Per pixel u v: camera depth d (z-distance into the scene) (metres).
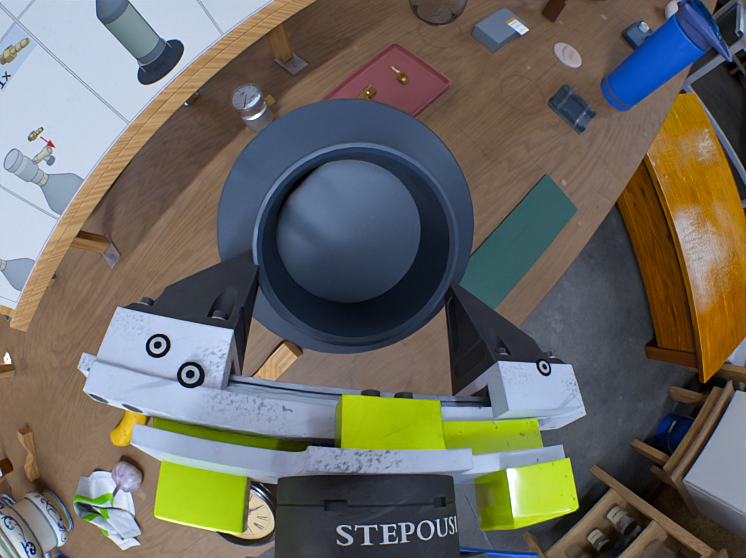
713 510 0.667
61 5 0.088
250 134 0.409
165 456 0.073
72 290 0.393
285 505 0.076
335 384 0.398
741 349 1.010
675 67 0.272
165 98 0.189
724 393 0.879
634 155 0.422
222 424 0.076
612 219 1.322
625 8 0.444
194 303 0.102
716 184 0.919
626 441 1.276
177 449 0.068
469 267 0.403
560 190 0.411
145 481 0.382
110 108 0.169
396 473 0.073
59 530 0.312
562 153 0.418
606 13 0.439
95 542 0.368
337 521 0.066
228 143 0.408
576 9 0.436
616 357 1.293
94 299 0.394
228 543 0.381
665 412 1.287
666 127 0.921
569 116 0.411
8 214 0.142
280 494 0.080
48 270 0.188
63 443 0.379
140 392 0.073
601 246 1.314
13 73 0.091
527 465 0.089
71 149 0.163
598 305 1.302
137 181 0.403
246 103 0.334
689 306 0.922
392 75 0.413
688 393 1.140
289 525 0.070
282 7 0.197
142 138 0.196
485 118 0.417
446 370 0.401
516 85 0.422
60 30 0.100
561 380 0.120
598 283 1.306
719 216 0.912
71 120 0.150
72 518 0.369
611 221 1.321
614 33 0.437
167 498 0.075
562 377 0.122
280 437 0.083
